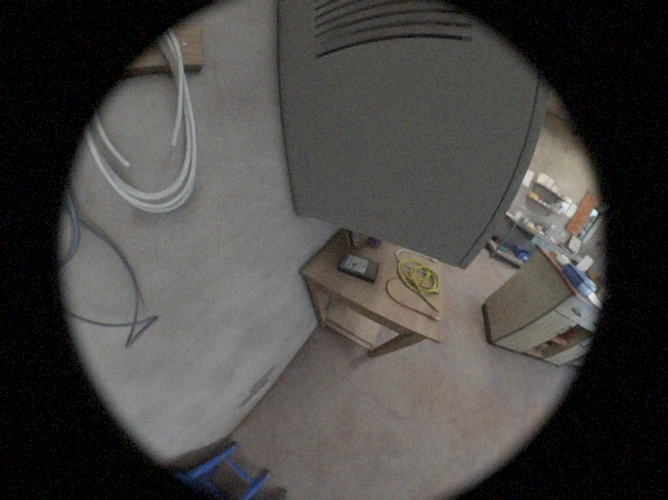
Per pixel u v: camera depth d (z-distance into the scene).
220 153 0.150
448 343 0.783
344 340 0.904
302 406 0.544
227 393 0.291
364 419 0.477
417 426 0.379
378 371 0.716
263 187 0.250
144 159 0.060
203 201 0.160
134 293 0.078
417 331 0.295
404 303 0.366
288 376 0.691
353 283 0.431
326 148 0.206
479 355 0.621
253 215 0.256
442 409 0.418
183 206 0.134
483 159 0.092
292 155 0.252
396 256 0.530
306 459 0.271
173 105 0.055
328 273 0.466
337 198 0.260
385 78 0.094
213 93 0.087
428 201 0.169
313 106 0.164
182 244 0.148
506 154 0.068
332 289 0.413
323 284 0.429
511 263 1.435
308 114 0.177
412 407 0.488
